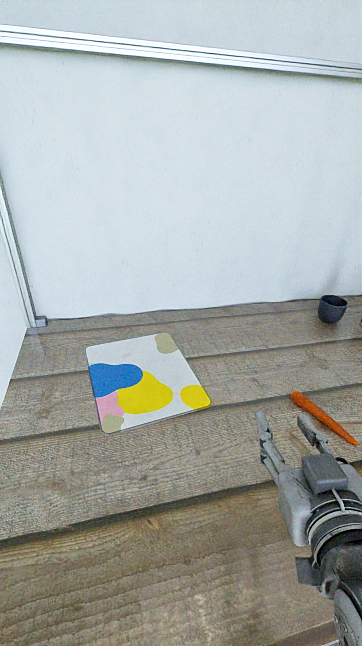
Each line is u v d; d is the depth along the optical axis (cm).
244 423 70.4
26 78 70.1
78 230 90.8
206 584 45.2
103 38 66.5
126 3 71.0
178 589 44.6
